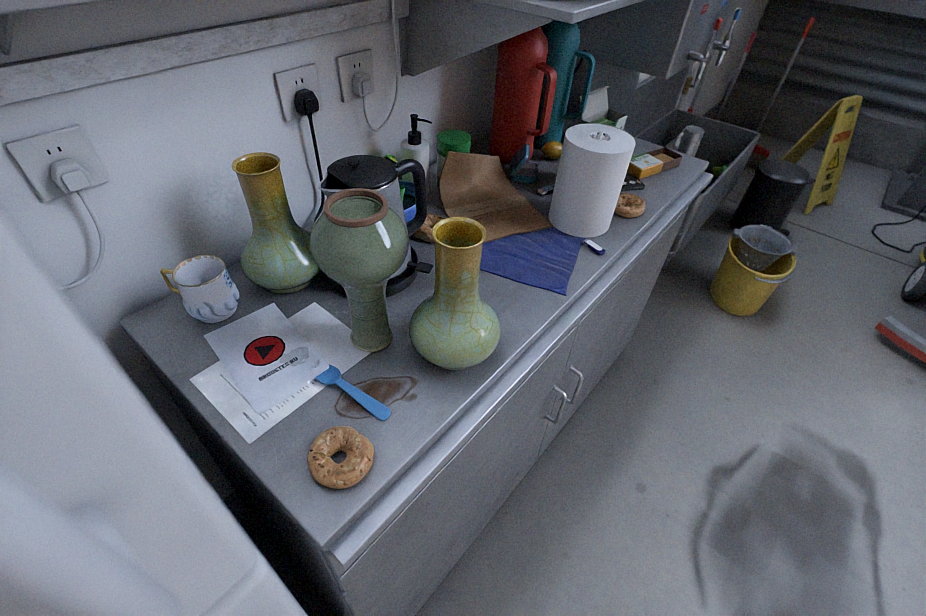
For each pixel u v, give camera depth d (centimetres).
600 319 122.0
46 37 58.6
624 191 120.3
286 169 94.4
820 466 160.6
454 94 122.9
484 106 135.4
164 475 22.6
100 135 67.8
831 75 336.3
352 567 67.9
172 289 79.9
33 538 12.3
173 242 83.6
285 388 71.7
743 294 204.7
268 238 80.0
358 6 87.9
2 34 51.0
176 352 76.1
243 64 78.4
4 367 15.1
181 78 72.3
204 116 77.6
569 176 97.2
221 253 92.1
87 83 62.6
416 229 94.0
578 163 94.1
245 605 34.8
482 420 73.6
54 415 17.1
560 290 91.1
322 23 84.0
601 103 139.4
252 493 88.0
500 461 110.3
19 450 16.8
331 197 63.0
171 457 22.6
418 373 75.2
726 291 210.8
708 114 360.1
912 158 317.6
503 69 113.0
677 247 202.8
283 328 80.7
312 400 70.7
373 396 71.6
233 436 65.8
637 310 165.4
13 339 15.0
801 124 347.5
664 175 127.6
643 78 220.7
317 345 78.4
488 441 93.2
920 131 308.3
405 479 65.2
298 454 64.3
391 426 68.0
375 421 68.5
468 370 76.1
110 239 75.4
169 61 68.7
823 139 343.6
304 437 66.2
